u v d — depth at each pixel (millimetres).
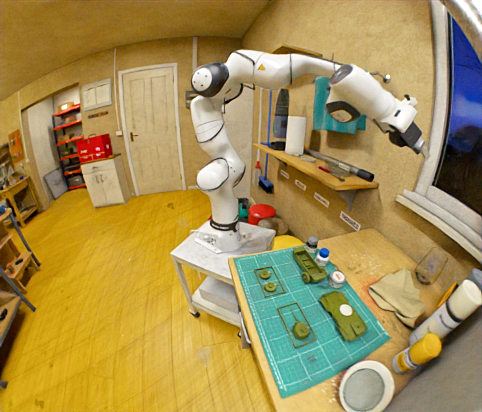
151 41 1582
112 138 2155
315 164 810
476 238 225
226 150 605
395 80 404
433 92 284
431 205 394
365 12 332
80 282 1131
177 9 975
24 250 1266
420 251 447
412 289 361
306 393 201
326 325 321
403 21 218
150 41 1578
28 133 1549
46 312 764
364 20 366
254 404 570
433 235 395
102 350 706
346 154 778
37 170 1969
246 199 2142
